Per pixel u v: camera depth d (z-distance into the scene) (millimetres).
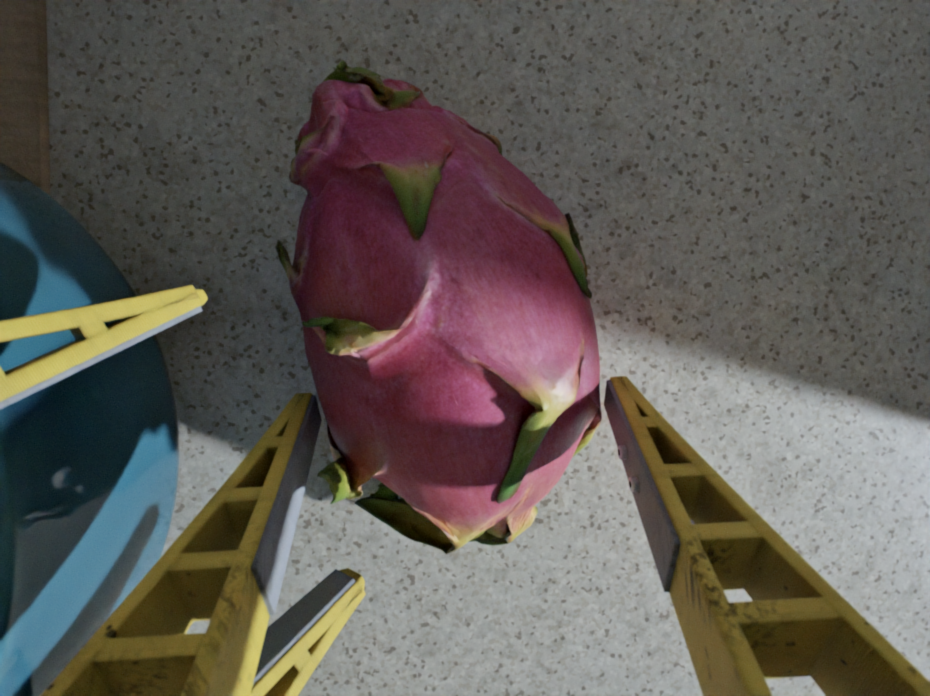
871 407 195
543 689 193
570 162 183
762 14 185
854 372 194
